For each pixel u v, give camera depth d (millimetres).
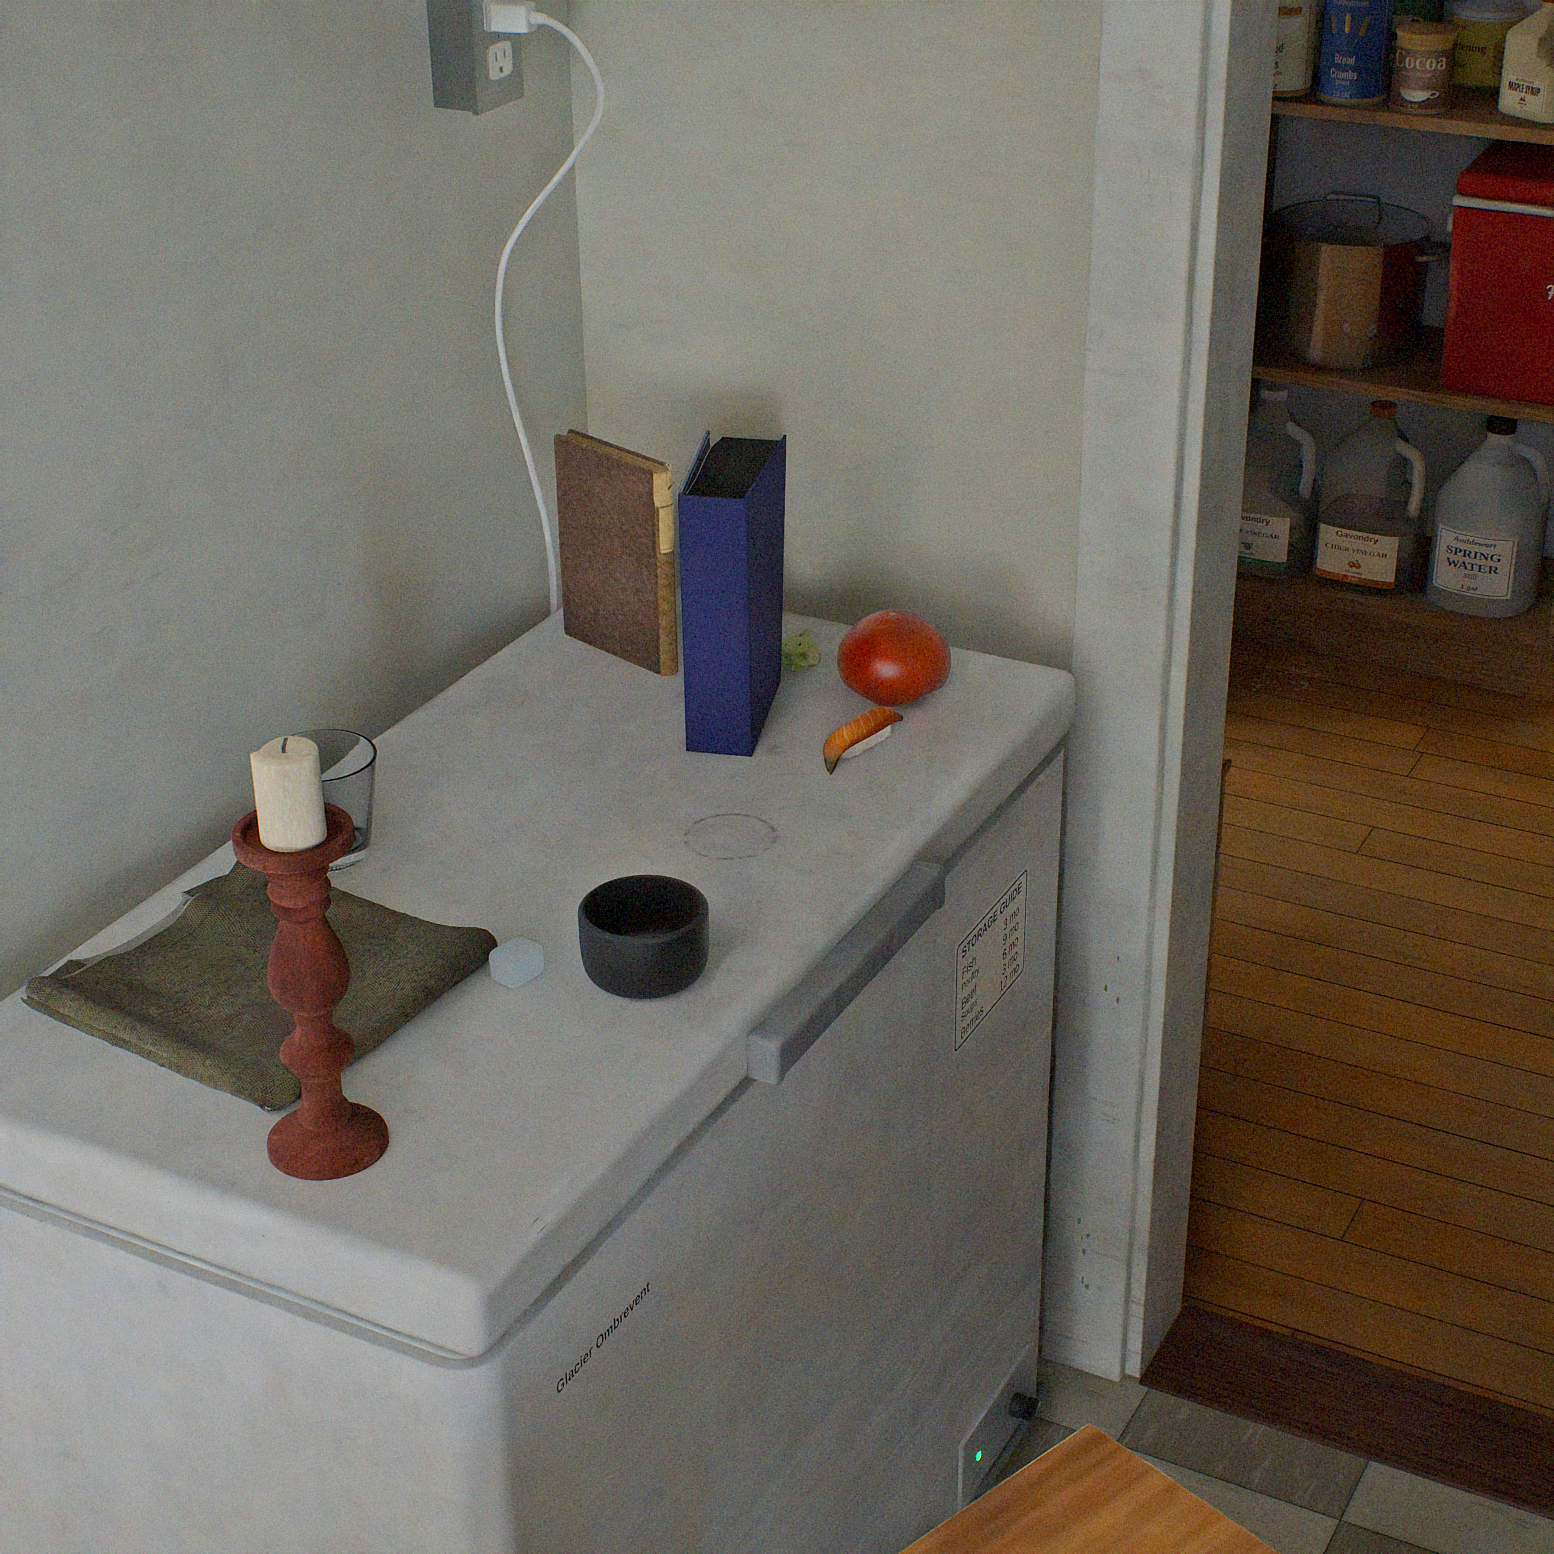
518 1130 1697
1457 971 3400
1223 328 2233
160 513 2016
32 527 1894
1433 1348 2764
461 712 2218
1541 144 3891
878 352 2361
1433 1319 2805
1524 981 3377
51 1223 1729
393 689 2348
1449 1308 2820
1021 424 2324
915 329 2333
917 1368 2297
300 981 1601
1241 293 2257
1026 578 2388
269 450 2118
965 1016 2213
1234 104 2135
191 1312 1696
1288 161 4177
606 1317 1729
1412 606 4091
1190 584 2311
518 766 2132
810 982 1879
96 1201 1693
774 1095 1895
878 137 2271
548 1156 1672
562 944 1894
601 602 2293
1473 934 3478
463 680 2272
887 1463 2280
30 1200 1747
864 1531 2265
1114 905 2472
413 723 2201
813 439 2432
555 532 2536
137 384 1961
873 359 2366
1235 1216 2963
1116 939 2487
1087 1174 2625
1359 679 4141
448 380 2321
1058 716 2249
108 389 1934
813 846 2013
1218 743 2487
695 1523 1934
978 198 2251
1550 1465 2603
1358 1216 2960
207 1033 1778
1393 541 4064
